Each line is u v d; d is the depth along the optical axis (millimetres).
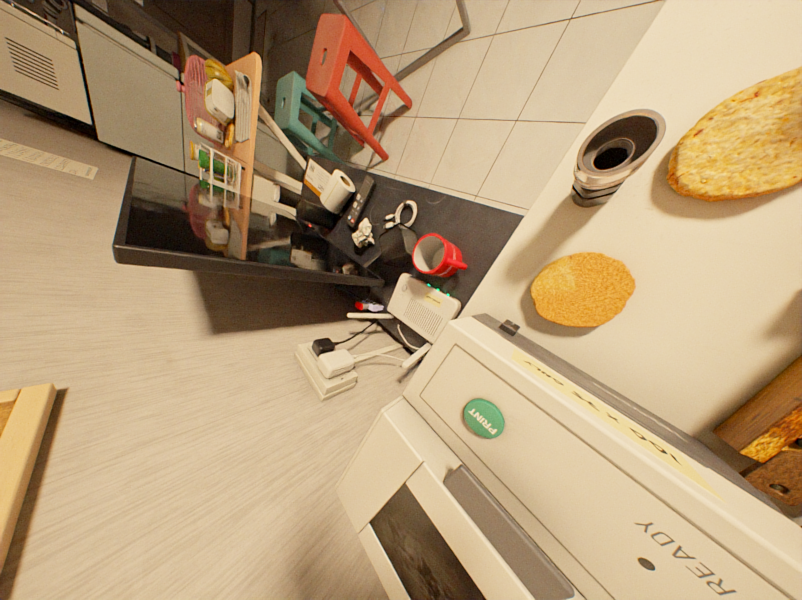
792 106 106
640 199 149
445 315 433
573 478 94
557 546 100
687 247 137
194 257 230
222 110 799
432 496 118
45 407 184
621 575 86
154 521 165
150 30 2055
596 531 90
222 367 305
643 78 144
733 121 118
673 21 134
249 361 334
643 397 155
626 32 594
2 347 218
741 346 127
